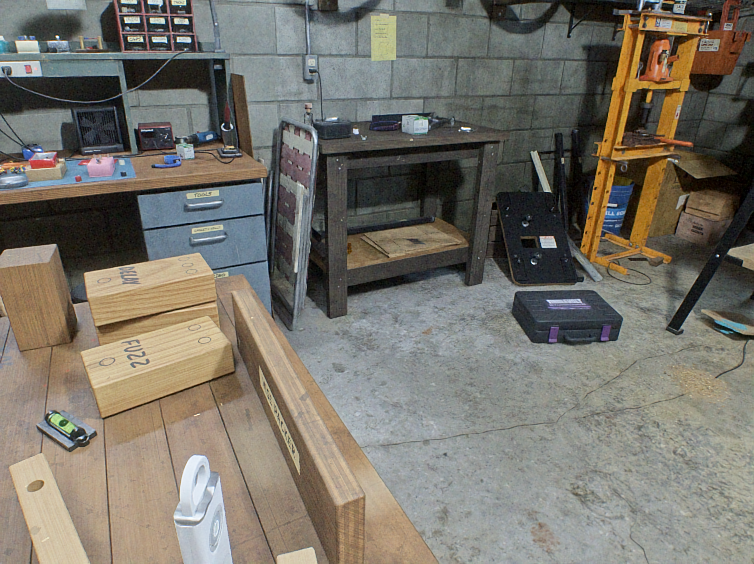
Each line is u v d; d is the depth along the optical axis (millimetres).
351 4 2288
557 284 2666
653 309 2443
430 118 2341
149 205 1624
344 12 2288
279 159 2330
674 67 2749
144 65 2001
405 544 294
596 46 3073
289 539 296
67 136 1973
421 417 1699
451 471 1483
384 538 298
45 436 368
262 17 2135
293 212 2238
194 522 213
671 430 1656
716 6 3225
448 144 2266
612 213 3301
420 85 2616
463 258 2588
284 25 2190
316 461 271
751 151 3591
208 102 2170
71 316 499
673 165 3196
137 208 1726
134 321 467
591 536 1286
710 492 1418
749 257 1920
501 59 2792
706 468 1502
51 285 455
